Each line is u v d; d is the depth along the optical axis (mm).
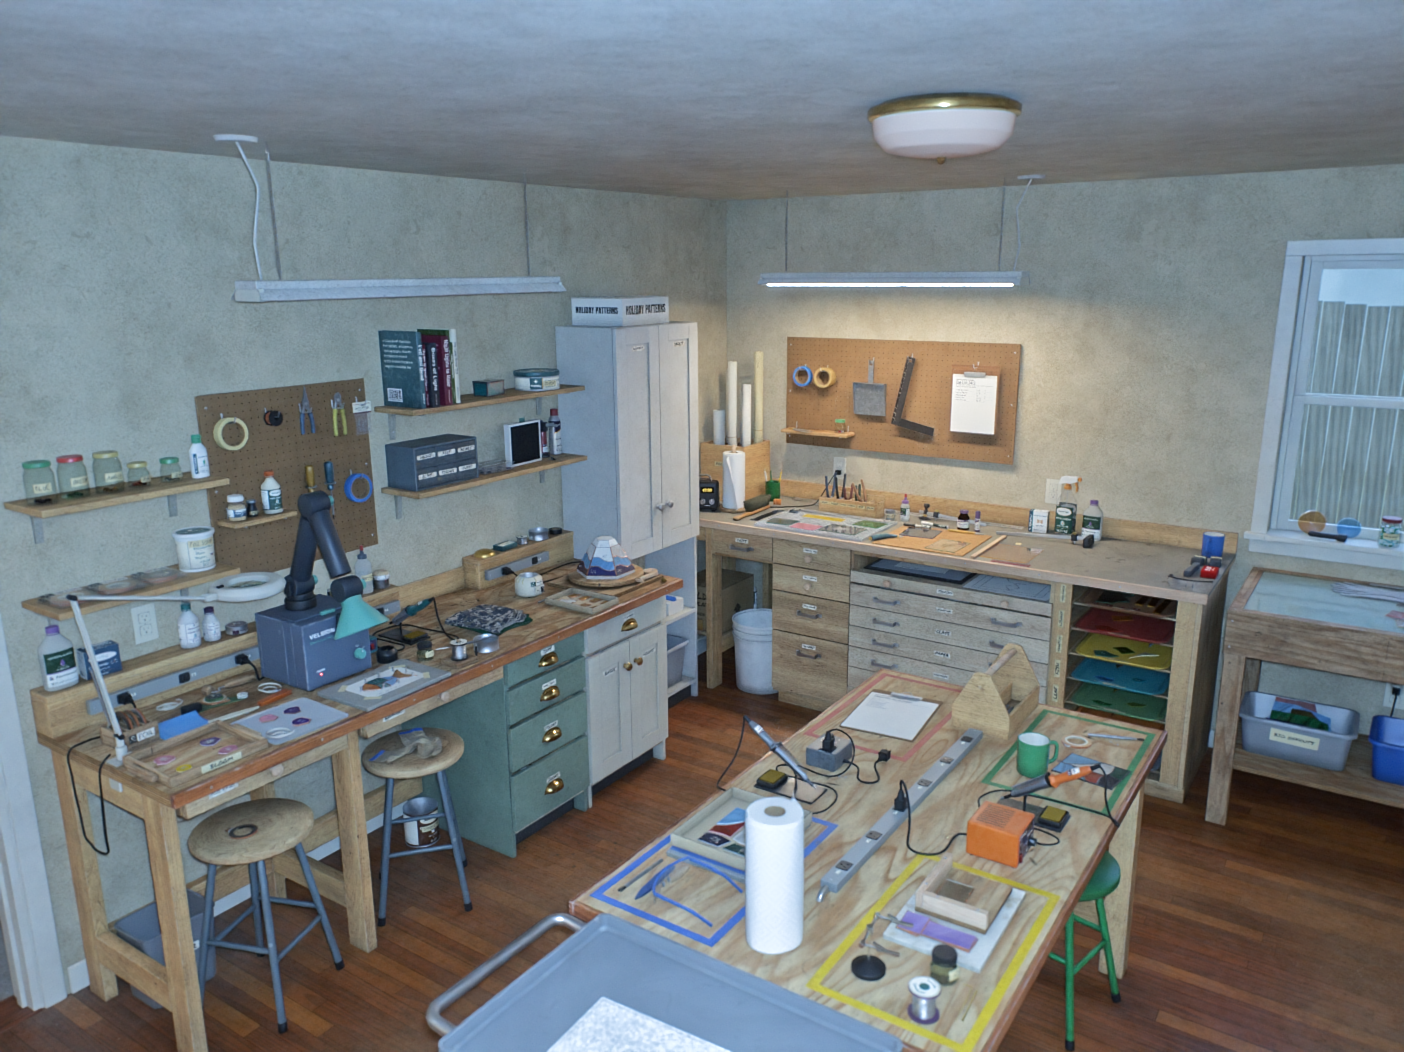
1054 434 4781
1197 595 3901
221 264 3248
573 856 3843
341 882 3316
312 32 1540
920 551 4516
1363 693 4300
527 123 2508
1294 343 4269
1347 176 3976
